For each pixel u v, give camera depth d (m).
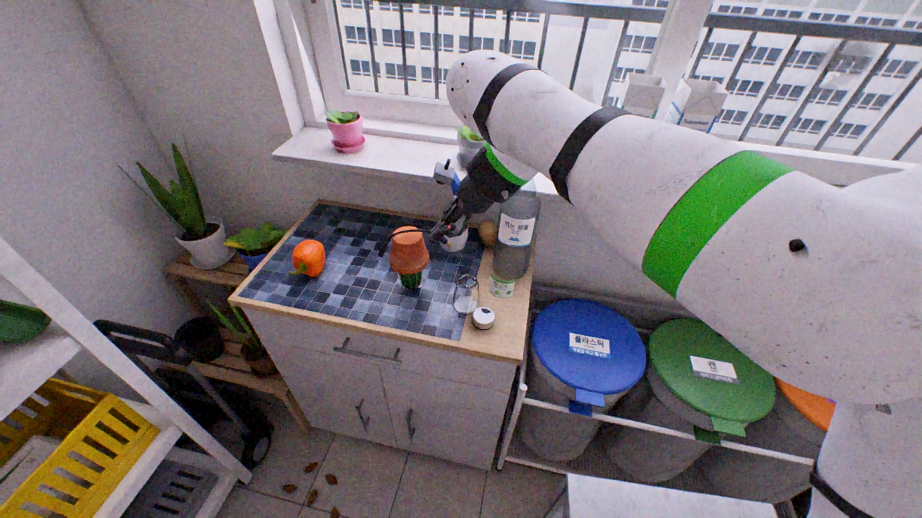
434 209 1.103
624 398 1.173
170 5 0.865
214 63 0.940
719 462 1.173
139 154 1.119
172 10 0.872
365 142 1.018
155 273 1.237
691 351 0.995
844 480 0.396
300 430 1.453
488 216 1.077
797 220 0.224
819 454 0.443
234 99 0.998
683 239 0.265
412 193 1.081
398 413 1.127
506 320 0.843
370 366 0.964
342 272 0.937
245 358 1.215
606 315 1.079
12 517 0.667
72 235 0.984
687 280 0.270
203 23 0.878
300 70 0.977
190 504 1.117
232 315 1.627
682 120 0.744
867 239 0.206
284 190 1.181
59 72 0.897
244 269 1.251
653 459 1.116
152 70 0.992
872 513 0.377
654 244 0.285
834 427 0.409
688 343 1.014
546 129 0.381
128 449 0.872
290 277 0.919
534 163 0.413
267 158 1.109
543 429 1.155
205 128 1.084
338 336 0.897
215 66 0.945
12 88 0.820
